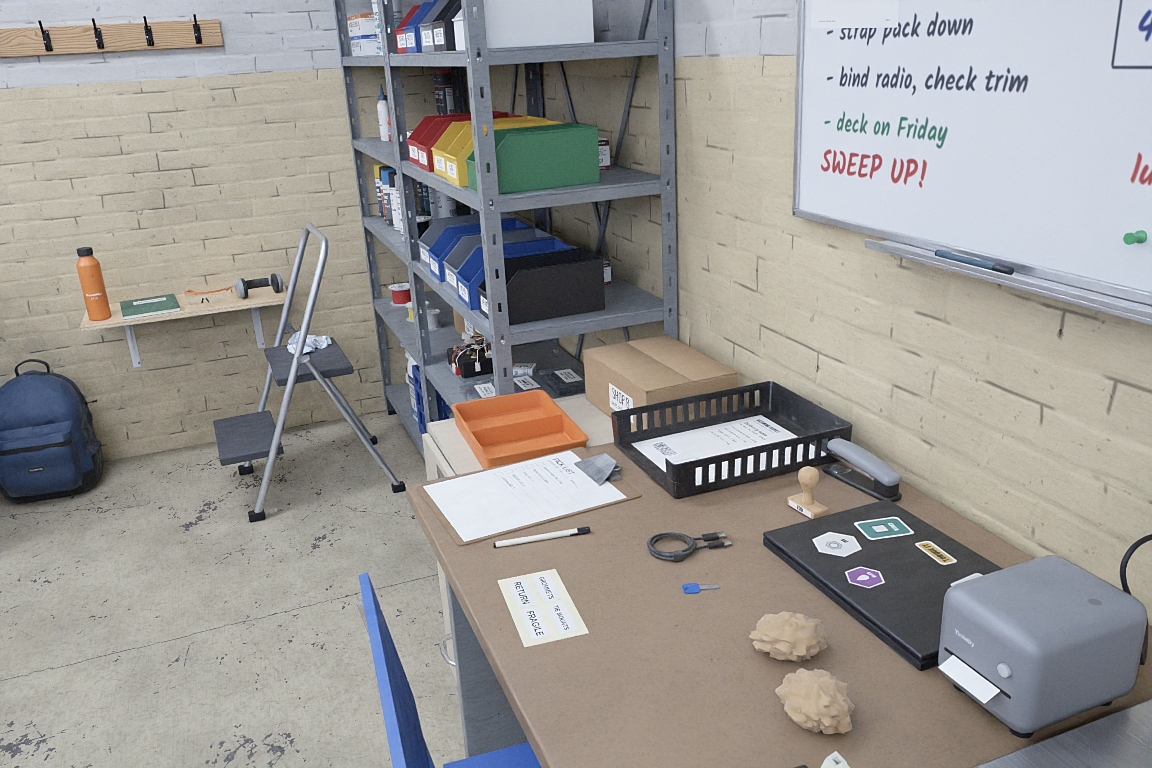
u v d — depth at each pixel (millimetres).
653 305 2229
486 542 1404
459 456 1852
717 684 1069
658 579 1282
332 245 3708
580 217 2733
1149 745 914
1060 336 1206
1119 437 1150
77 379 3515
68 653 2453
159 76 3313
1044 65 1138
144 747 2098
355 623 2511
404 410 3655
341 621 2524
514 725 1786
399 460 3500
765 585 1254
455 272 2398
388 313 3586
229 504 3229
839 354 1661
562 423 1929
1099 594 972
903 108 1378
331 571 2772
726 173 1918
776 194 1760
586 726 1015
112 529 3101
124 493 3359
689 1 1938
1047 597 972
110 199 3374
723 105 1883
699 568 1303
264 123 3484
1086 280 1127
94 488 3413
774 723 1003
